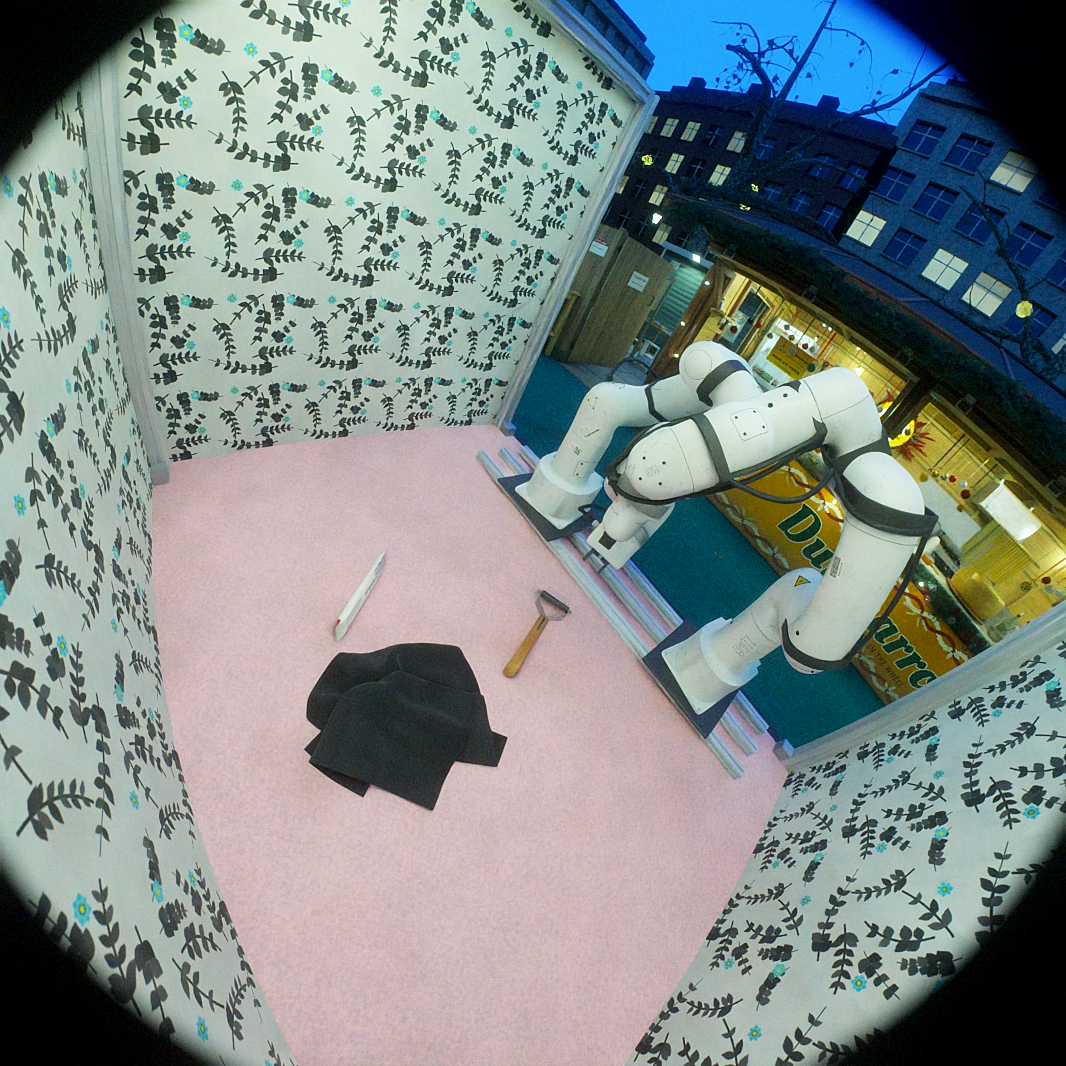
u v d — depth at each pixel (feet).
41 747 0.340
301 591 1.578
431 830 1.106
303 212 1.279
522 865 1.106
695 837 1.355
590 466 2.309
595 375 15.623
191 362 1.436
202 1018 0.332
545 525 2.426
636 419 2.179
